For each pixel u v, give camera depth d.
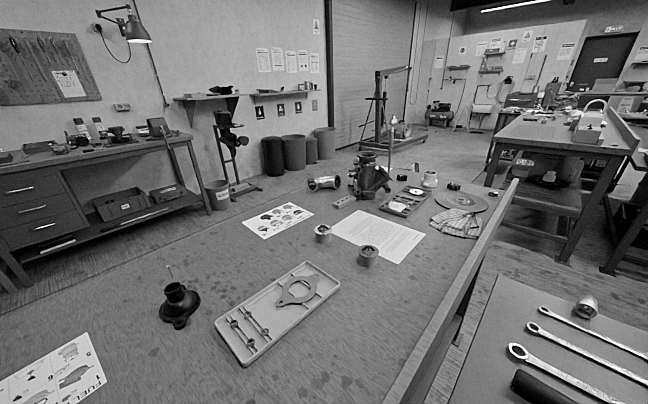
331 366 0.413
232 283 0.593
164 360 0.432
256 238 0.761
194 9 2.713
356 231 0.774
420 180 1.133
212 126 3.211
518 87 5.748
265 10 3.290
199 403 0.372
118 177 2.640
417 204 0.888
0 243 1.694
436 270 0.606
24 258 1.877
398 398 0.317
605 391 0.366
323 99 4.539
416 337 0.453
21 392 0.394
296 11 3.630
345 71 4.642
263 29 3.343
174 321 0.493
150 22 2.476
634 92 4.664
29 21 1.946
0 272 1.732
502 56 5.743
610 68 6.852
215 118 2.960
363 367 0.409
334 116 4.770
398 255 0.662
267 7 3.299
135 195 2.694
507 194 0.836
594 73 7.076
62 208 1.874
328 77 4.422
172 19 2.597
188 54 2.791
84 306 0.547
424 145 5.210
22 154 1.917
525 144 1.759
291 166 4.005
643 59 6.354
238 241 0.750
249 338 0.452
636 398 0.357
